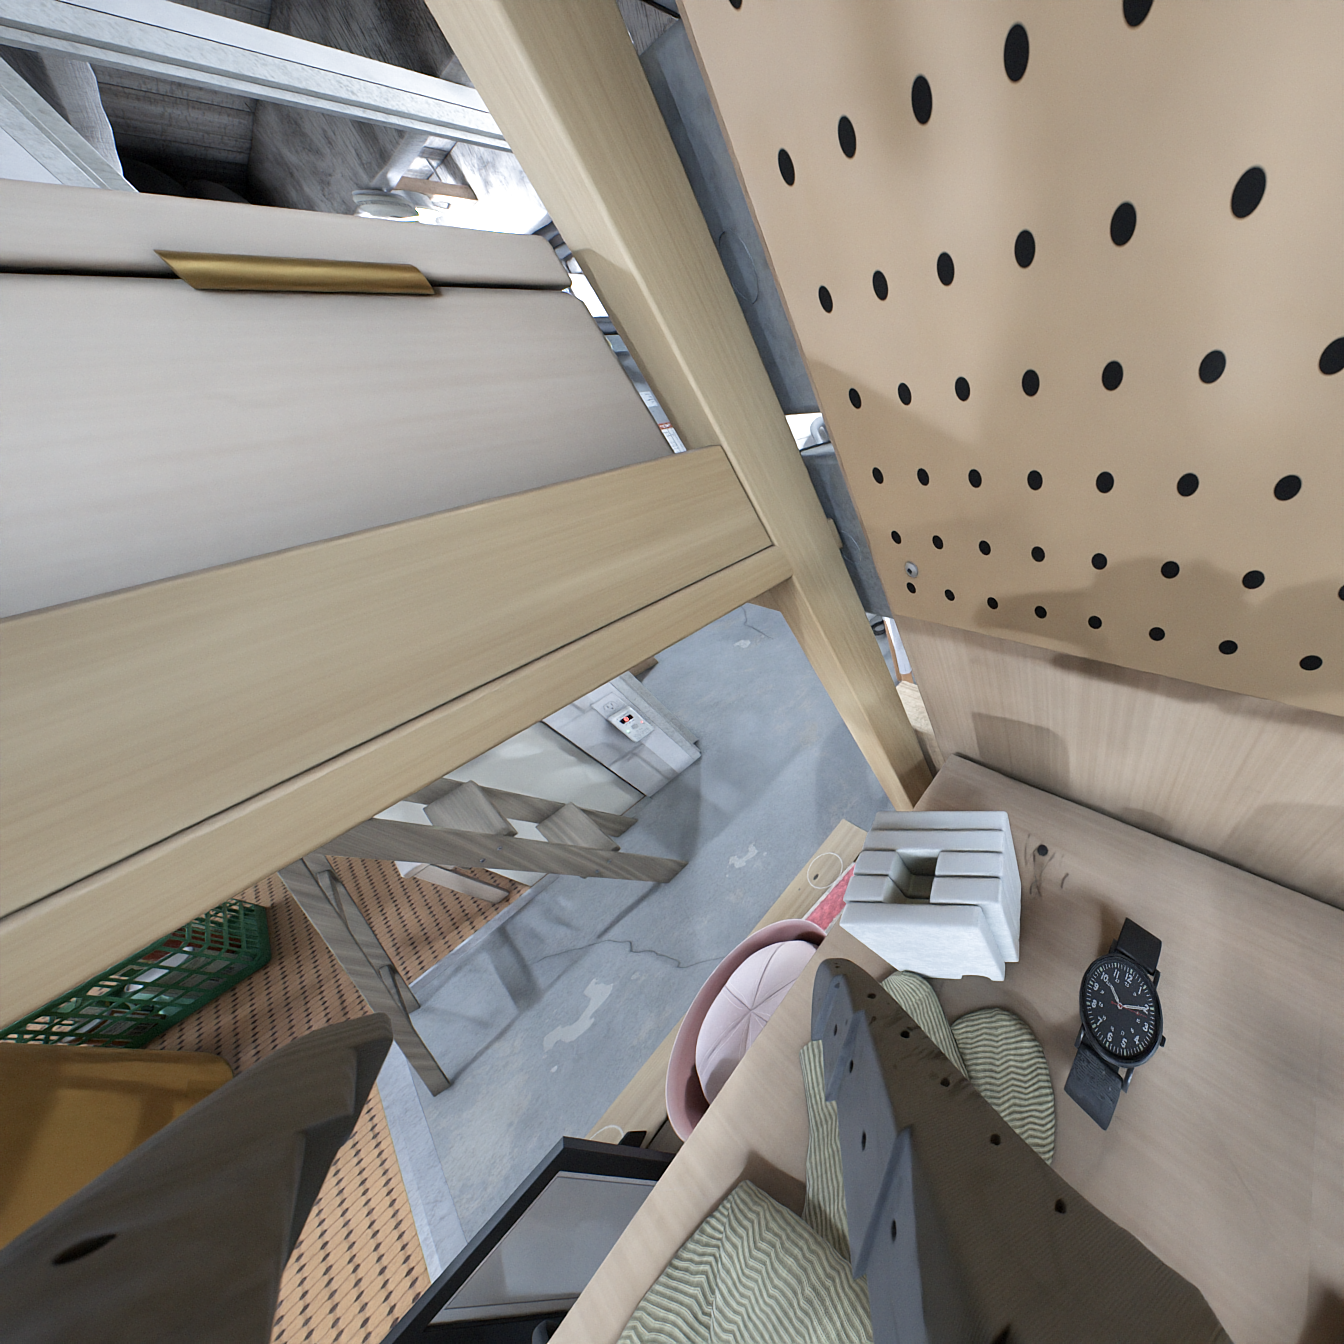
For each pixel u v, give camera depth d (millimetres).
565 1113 836
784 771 1496
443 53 781
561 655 134
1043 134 78
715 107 124
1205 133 69
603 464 151
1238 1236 146
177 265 84
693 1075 491
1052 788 301
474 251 117
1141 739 217
